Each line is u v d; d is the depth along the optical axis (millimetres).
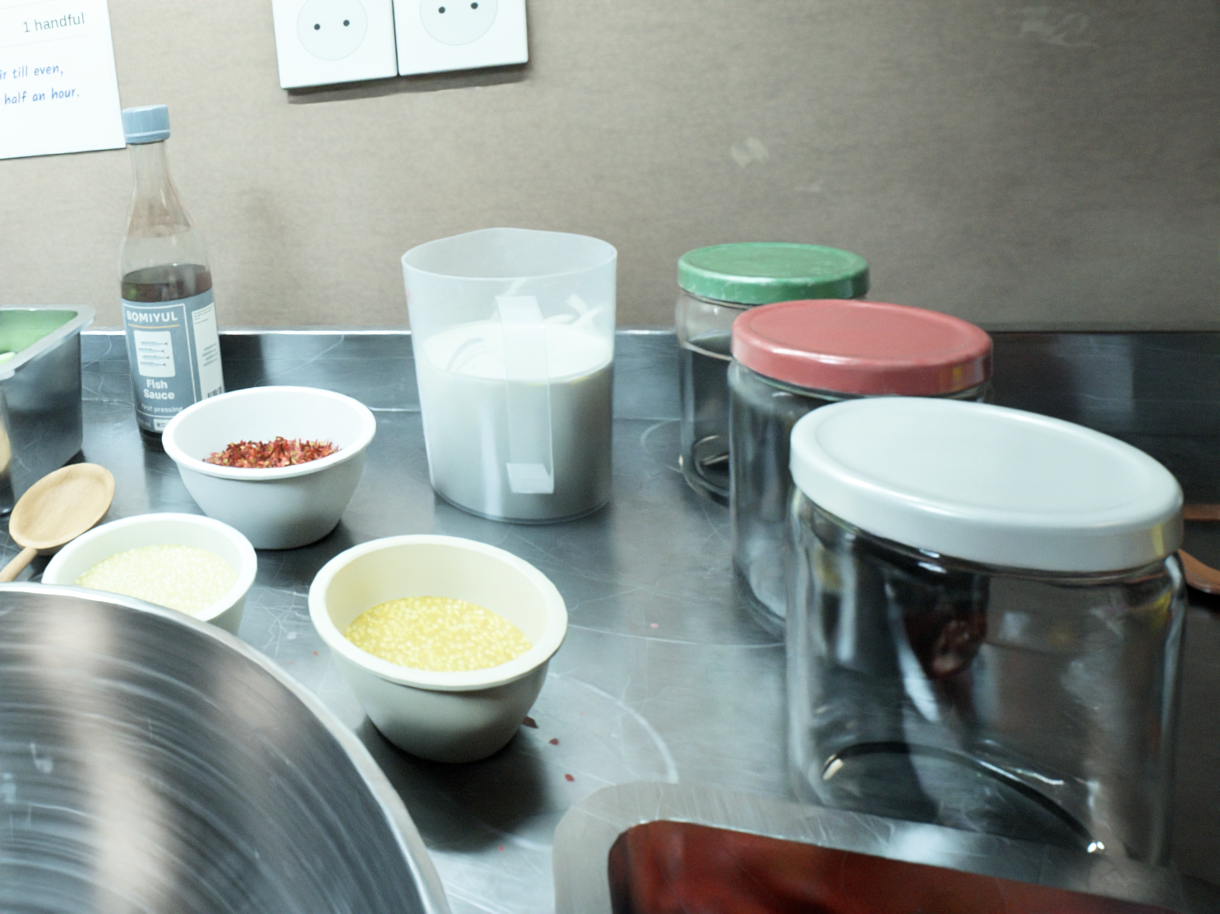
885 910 220
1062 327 493
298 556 472
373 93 641
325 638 329
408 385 633
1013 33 502
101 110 722
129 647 273
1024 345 496
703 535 445
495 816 302
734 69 555
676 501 478
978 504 230
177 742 261
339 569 371
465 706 304
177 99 698
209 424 546
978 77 511
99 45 712
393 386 637
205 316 607
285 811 228
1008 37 503
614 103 584
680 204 581
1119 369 482
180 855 252
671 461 521
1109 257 504
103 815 270
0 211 780
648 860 237
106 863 264
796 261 454
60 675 284
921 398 290
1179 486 227
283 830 228
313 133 663
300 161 671
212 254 712
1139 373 480
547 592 338
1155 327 478
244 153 686
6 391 542
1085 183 502
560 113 597
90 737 278
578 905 217
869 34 526
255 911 230
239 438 554
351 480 470
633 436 557
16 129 755
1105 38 487
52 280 773
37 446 579
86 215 749
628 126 583
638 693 348
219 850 244
